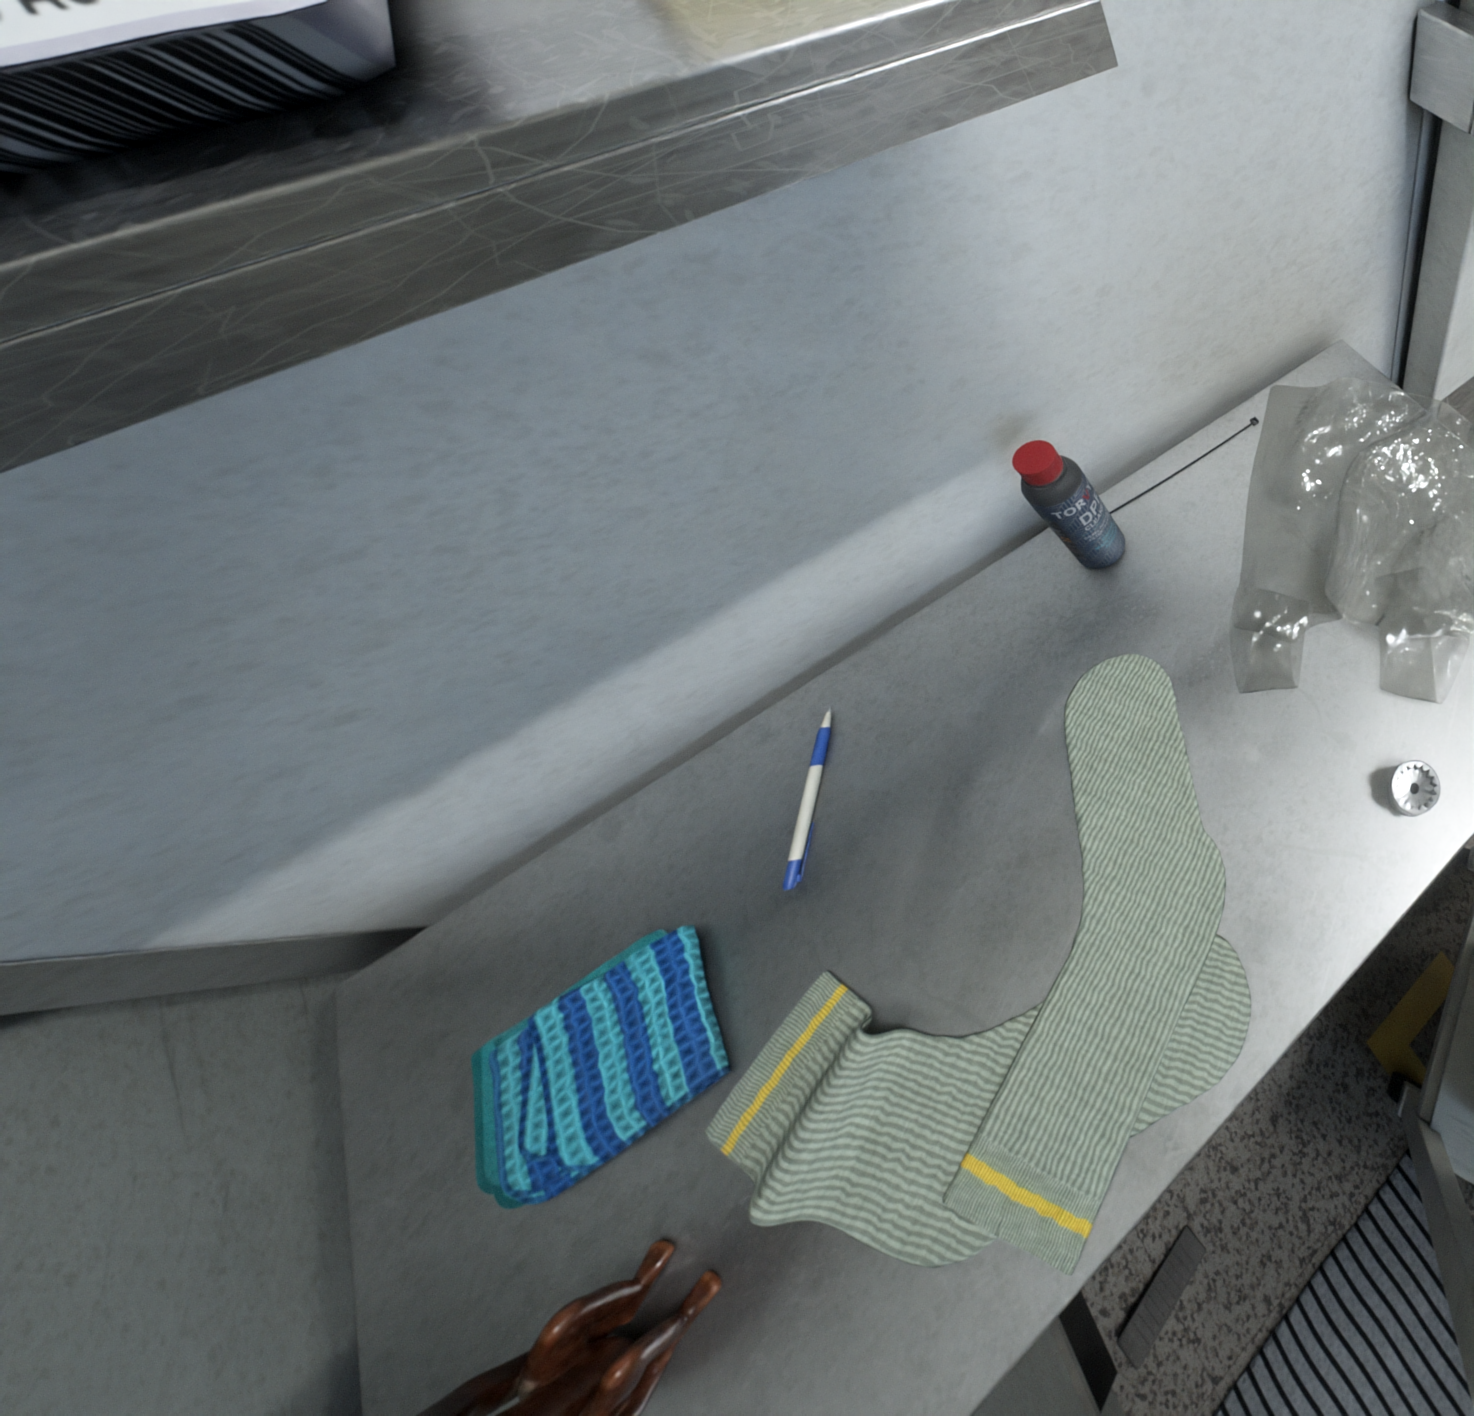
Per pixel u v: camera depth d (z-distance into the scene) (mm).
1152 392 660
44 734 292
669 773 527
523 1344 369
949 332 465
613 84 156
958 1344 373
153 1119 378
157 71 128
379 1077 426
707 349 370
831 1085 407
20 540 254
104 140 133
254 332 142
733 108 171
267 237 136
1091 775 530
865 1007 449
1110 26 404
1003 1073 433
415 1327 371
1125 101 442
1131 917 480
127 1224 351
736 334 375
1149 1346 828
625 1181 404
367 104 149
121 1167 360
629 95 157
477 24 170
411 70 157
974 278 451
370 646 353
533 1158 397
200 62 130
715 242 341
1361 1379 833
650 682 485
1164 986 456
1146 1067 433
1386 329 917
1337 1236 903
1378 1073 995
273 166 136
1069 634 598
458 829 458
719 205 182
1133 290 555
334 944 449
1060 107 415
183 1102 390
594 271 316
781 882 489
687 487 412
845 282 396
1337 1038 1016
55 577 266
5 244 121
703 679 516
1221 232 581
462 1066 430
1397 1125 965
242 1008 432
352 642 347
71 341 128
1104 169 464
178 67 129
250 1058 421
